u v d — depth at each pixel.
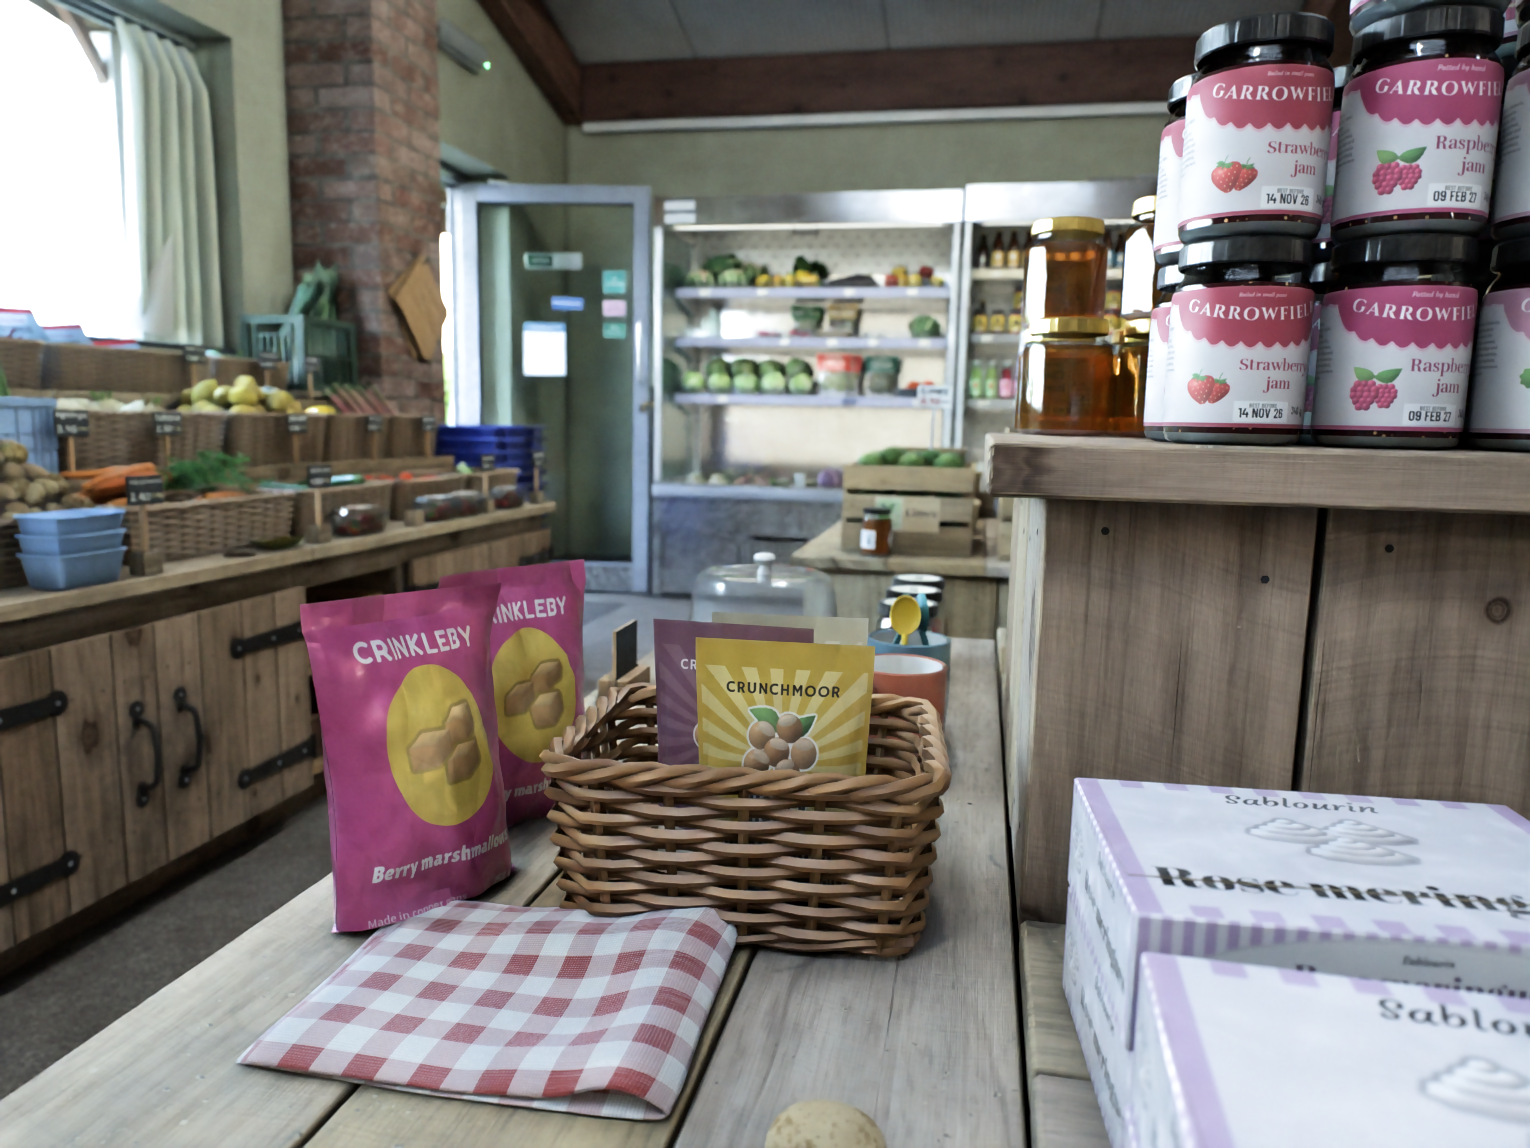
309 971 0.573
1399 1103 0.276
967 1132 0.454
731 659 0.618
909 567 2.324
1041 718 0.600
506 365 5.490
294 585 2.341
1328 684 0.566
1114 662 0.588
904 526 2.437
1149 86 5.336
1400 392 0.529
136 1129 0.445
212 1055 0.497
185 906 1.983
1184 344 0.561
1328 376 0.555
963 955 0.606
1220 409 0.548
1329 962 0.375
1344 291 0.544
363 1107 0.462
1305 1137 0.262
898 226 4.997
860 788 0.570
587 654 4.144
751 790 0.578
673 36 5.578
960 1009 0.550
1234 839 0.452
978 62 5.479
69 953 1.805
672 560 5.392
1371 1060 0.295
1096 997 0.458
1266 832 0.460
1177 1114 0.276
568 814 0.607
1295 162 0.525
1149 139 5.433
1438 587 0.549
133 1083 0.475
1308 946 0.375
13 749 1.632
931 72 5.531
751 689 0.616
